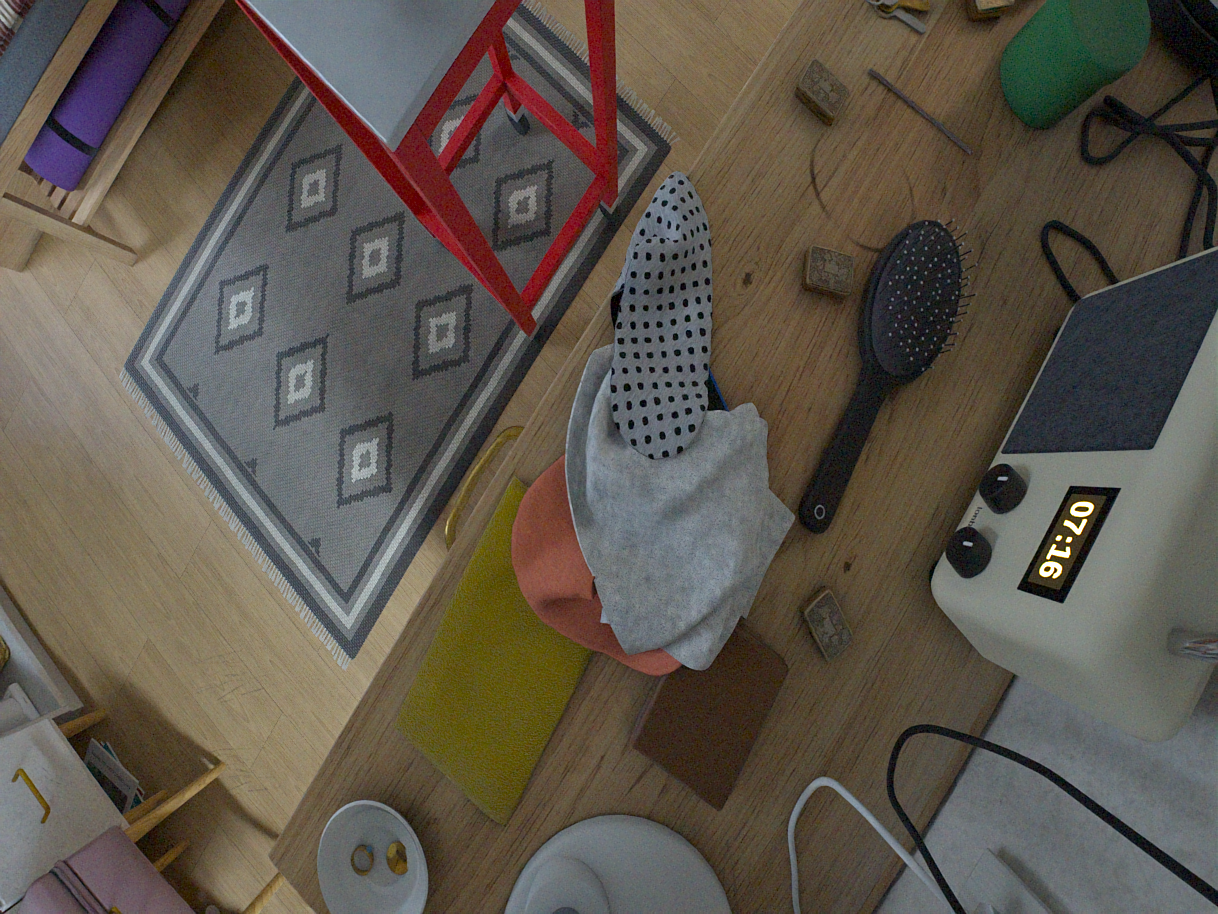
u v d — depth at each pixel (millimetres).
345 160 1254
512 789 346
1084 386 283
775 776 351
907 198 364
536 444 360
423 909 329
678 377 346
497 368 1233
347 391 1235
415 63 429
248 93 1269
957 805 342
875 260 362
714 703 334
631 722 353
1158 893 212
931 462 357
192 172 1264
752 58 1259
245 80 1271
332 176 1253
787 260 363
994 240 362
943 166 364
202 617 1225
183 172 1264
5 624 1152
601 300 1242
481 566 349
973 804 331
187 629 1224
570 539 346
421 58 429
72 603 1229
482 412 1230
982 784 333
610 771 352
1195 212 357
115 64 1042
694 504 324
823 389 360
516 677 350
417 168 484
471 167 1250
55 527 1236
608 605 324
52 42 862
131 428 1243
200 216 1259
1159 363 238
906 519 356
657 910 323
